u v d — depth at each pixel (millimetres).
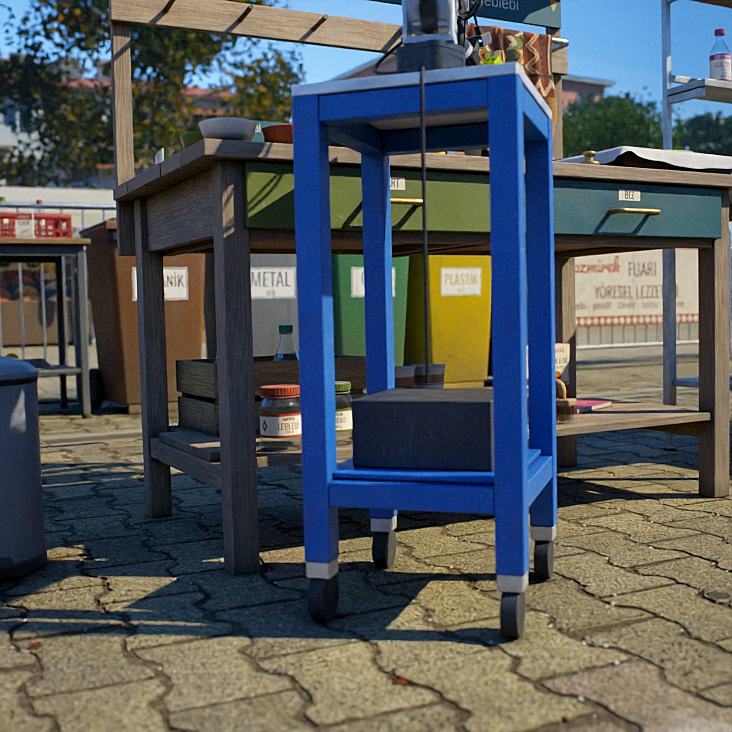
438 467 1364
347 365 2079
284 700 1099
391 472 1357
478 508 1285
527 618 1372
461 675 1162
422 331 5174
